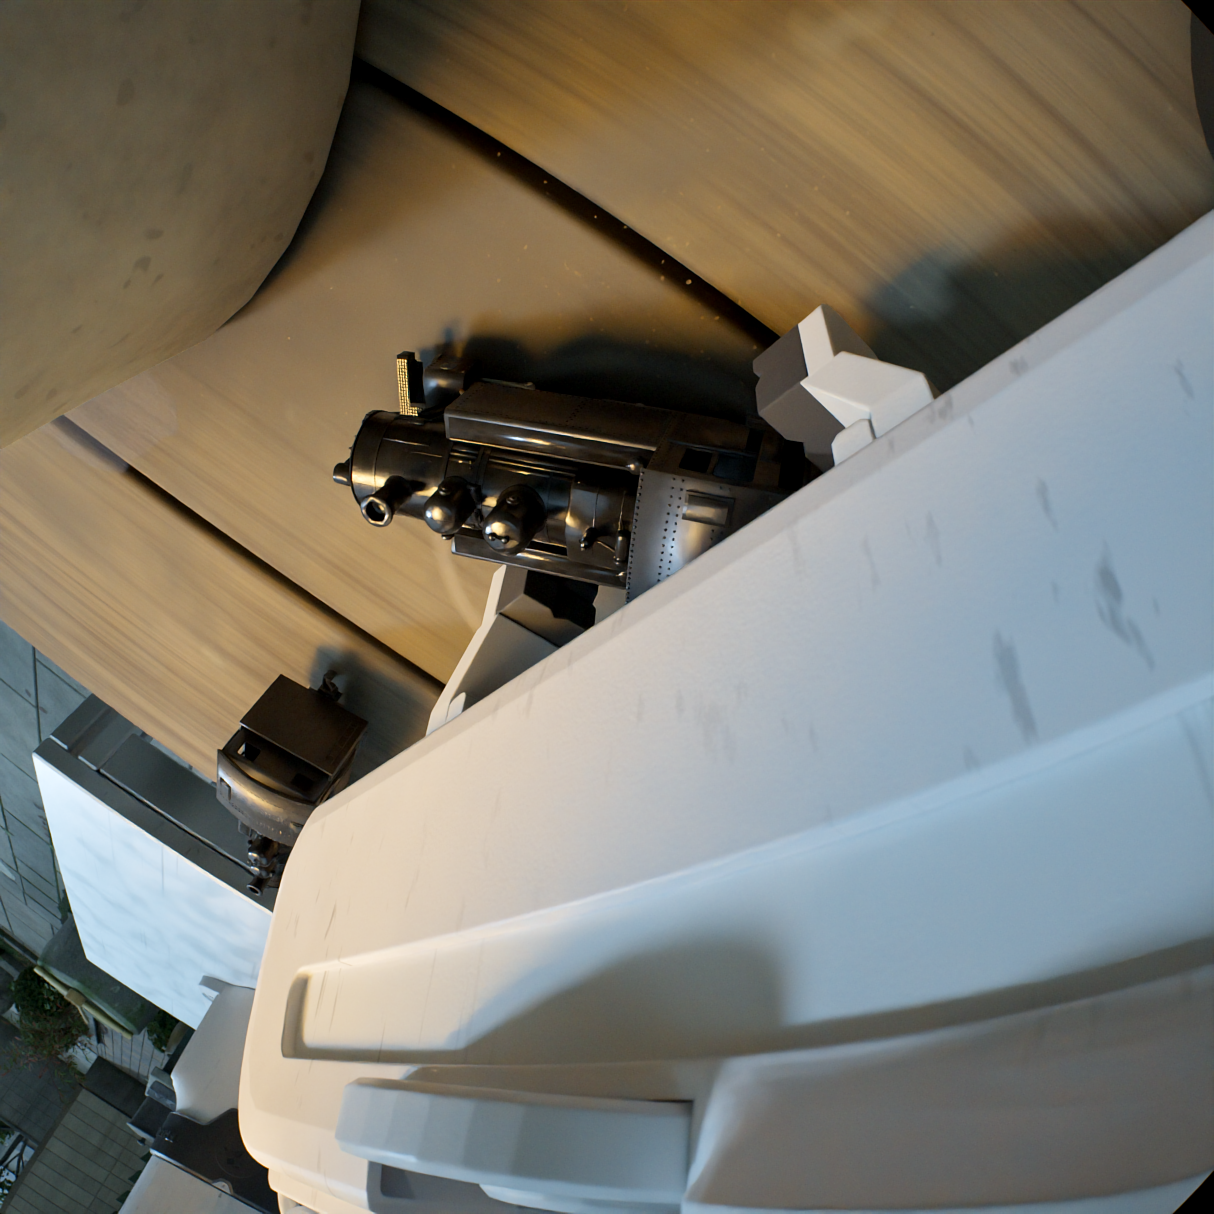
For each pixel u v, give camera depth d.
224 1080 0.461
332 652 0.224
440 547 0.190
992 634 0.051
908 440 0.067
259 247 0.135
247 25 0.093
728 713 0.069
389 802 0.123
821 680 0.062
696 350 0.144
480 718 0.110
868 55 0.105
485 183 0.135
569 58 0.118
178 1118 0.438
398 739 0.239
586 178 0.130
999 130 0.106
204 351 0.175
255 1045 0.122
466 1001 0.084
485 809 0.097
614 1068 0.058
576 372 0.153
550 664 0.102
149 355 0.138
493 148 0.138
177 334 0.138
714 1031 0.056
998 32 0.097
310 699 0.216
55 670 1.964
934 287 0.124
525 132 0.128
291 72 0.107
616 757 0.080
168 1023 3.348
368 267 0.152
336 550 0.200
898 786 0.051
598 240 0.137
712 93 0.116
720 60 0.112
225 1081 0.460
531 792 0.090
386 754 0.246
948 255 0.120
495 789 0.097
